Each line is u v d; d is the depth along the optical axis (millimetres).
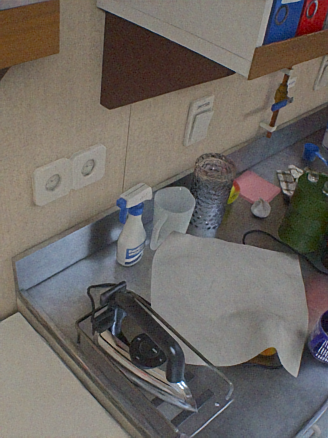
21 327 989
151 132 1033
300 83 1376
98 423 855
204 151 1232
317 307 1055
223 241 1166
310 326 1015
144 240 1075
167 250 1129
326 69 1393
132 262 1088
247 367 931
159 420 835
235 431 833
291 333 955
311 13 611
